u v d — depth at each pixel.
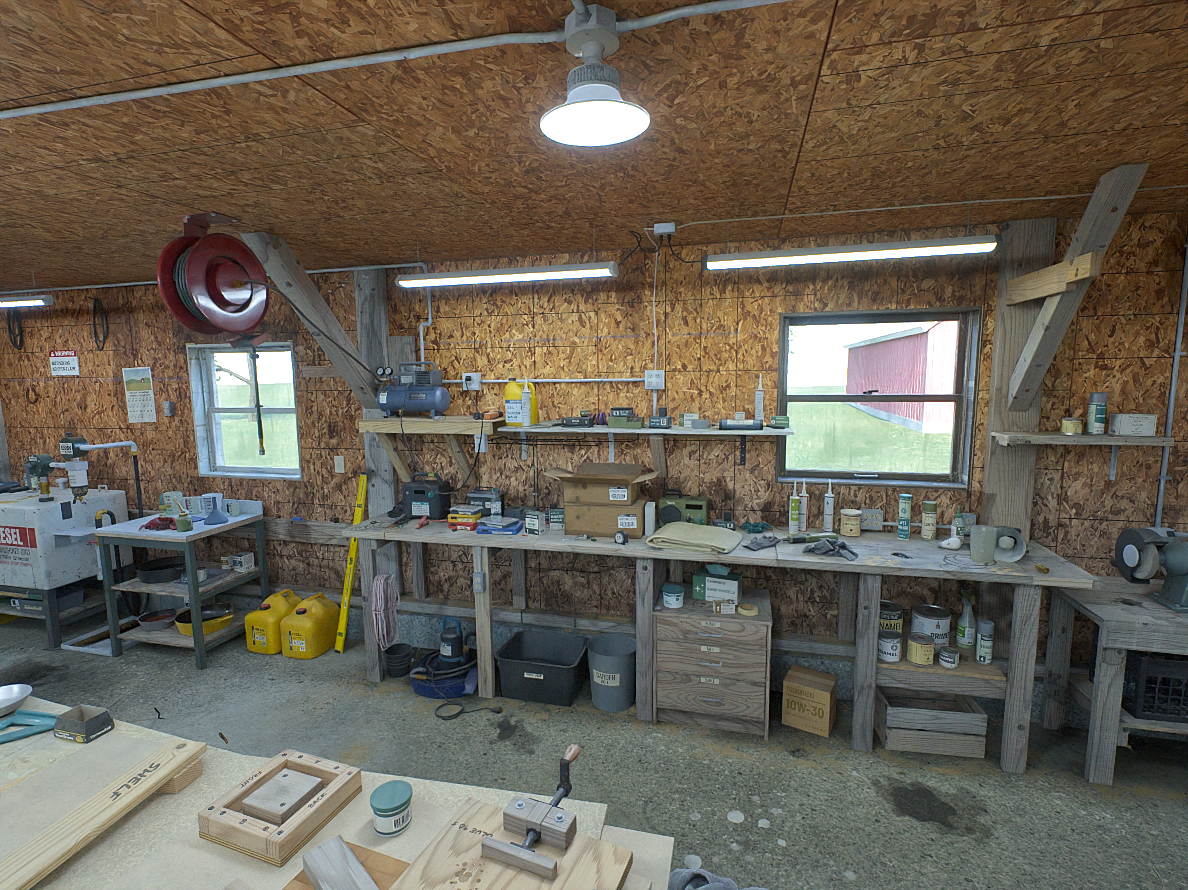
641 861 1.040
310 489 4.168
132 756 1.347
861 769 2.693
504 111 1.598
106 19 1.166
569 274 2.904
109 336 4.471
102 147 1.809
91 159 1.909
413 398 3.556
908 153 1.947
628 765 2.740
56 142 1.766
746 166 2.051
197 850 1.044
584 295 3.480
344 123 1.662
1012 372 2.909
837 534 3.045
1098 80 1.467
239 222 2.703
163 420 4.438
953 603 3.168
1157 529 2.846
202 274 2.494
